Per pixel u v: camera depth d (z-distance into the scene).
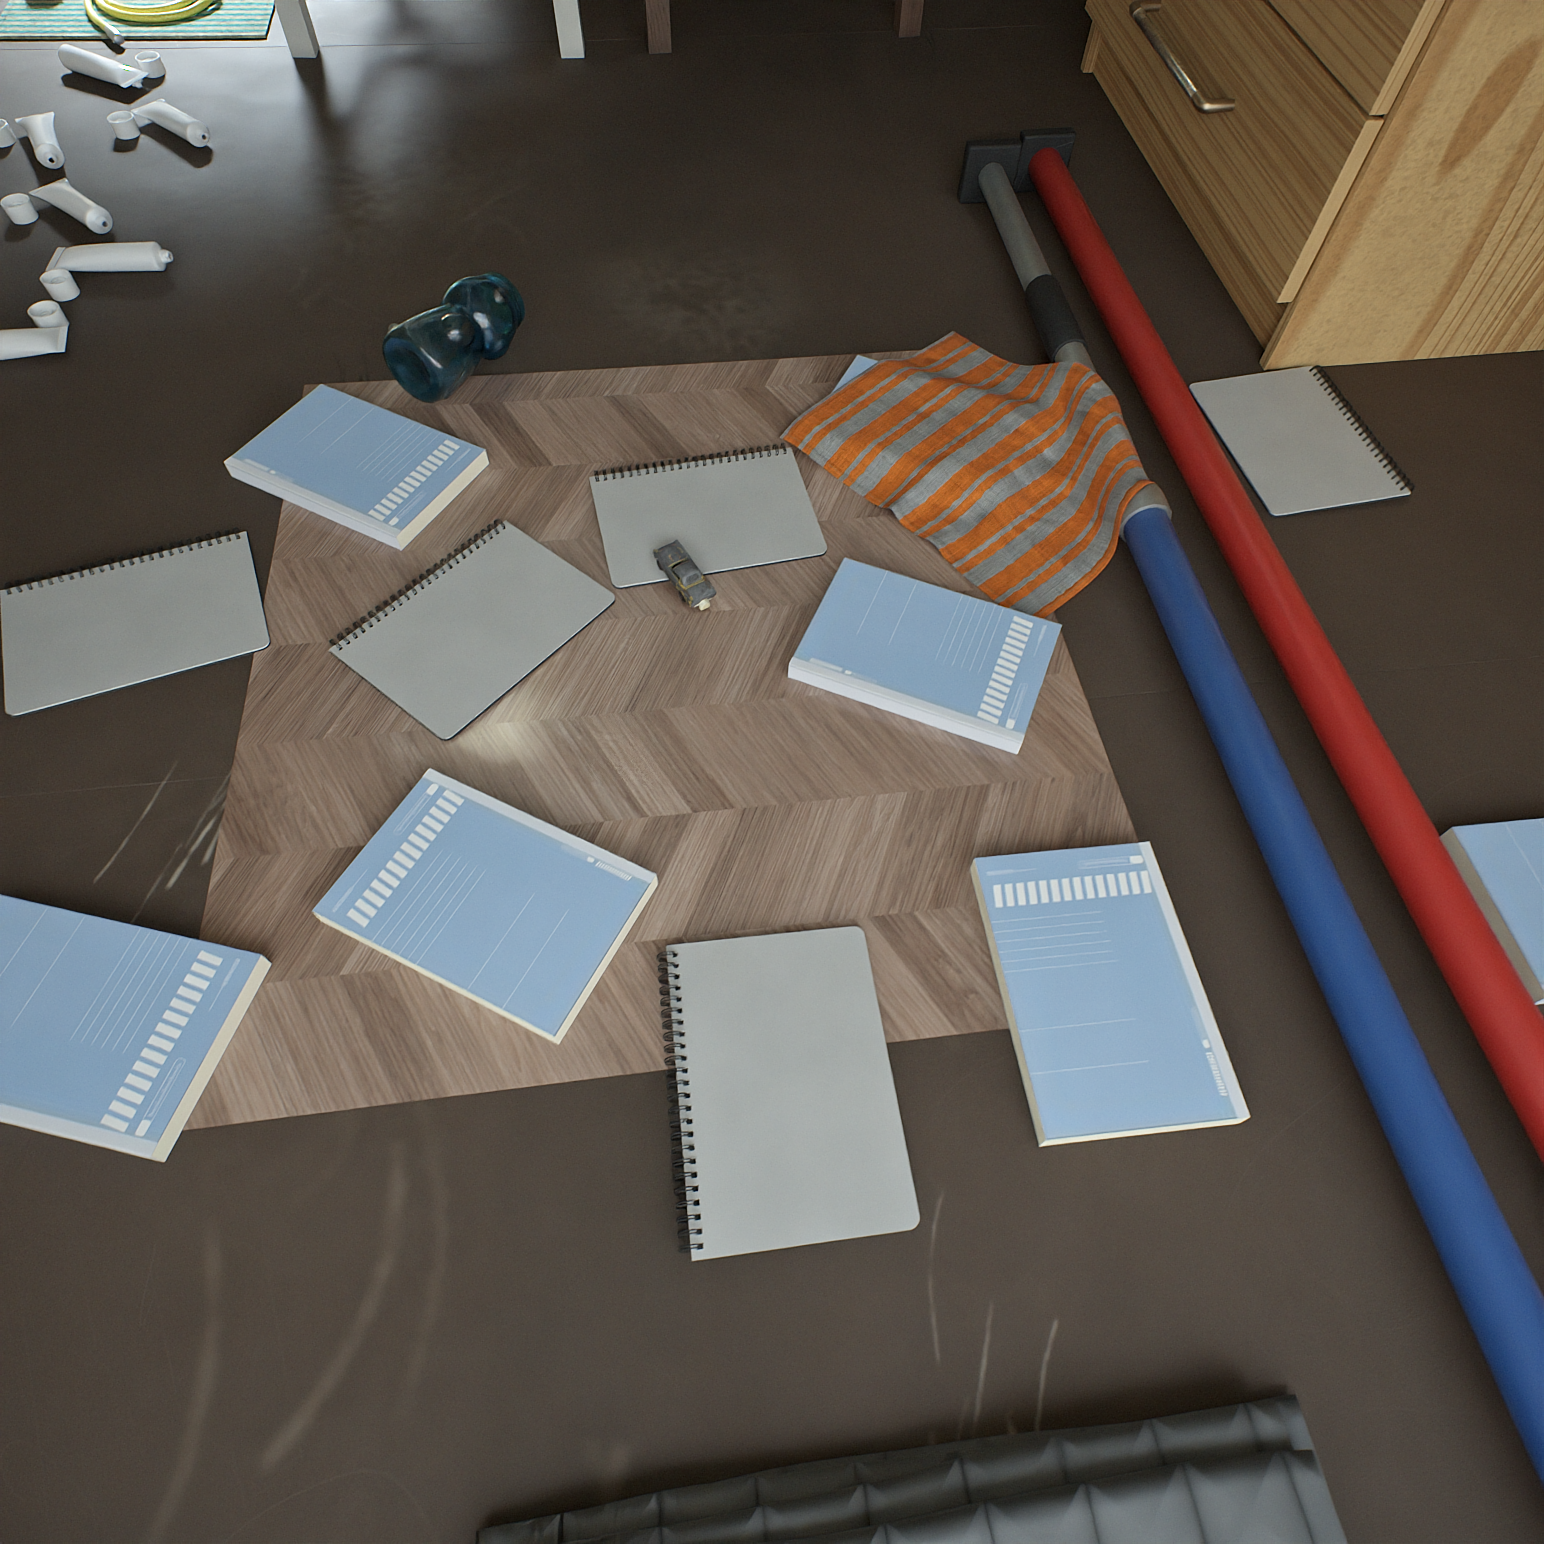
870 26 1.570
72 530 0.952
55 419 1.035
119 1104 0.653
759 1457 0.574
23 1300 0.610
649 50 1.499
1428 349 1.132
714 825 0.794
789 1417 0.585
